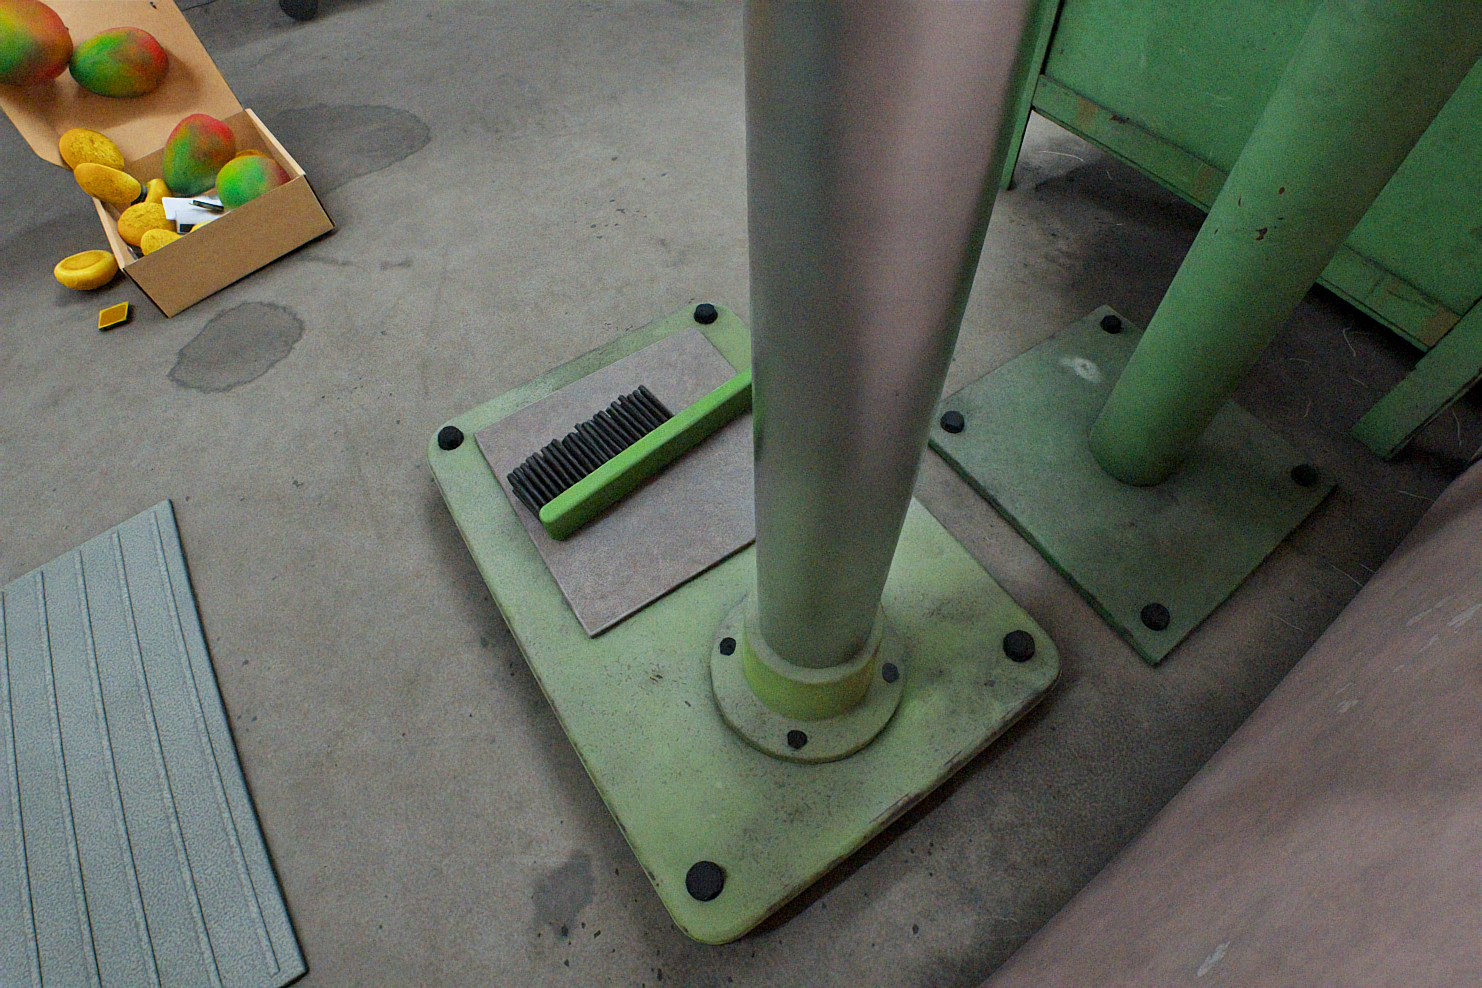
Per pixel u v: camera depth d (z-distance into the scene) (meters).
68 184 1.044
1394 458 0.687
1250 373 0.757
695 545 0.567
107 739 0.524
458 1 1.417
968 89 0.141
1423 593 0.426
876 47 0.133
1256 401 0.733
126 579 0.611
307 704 0.552
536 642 0.528
